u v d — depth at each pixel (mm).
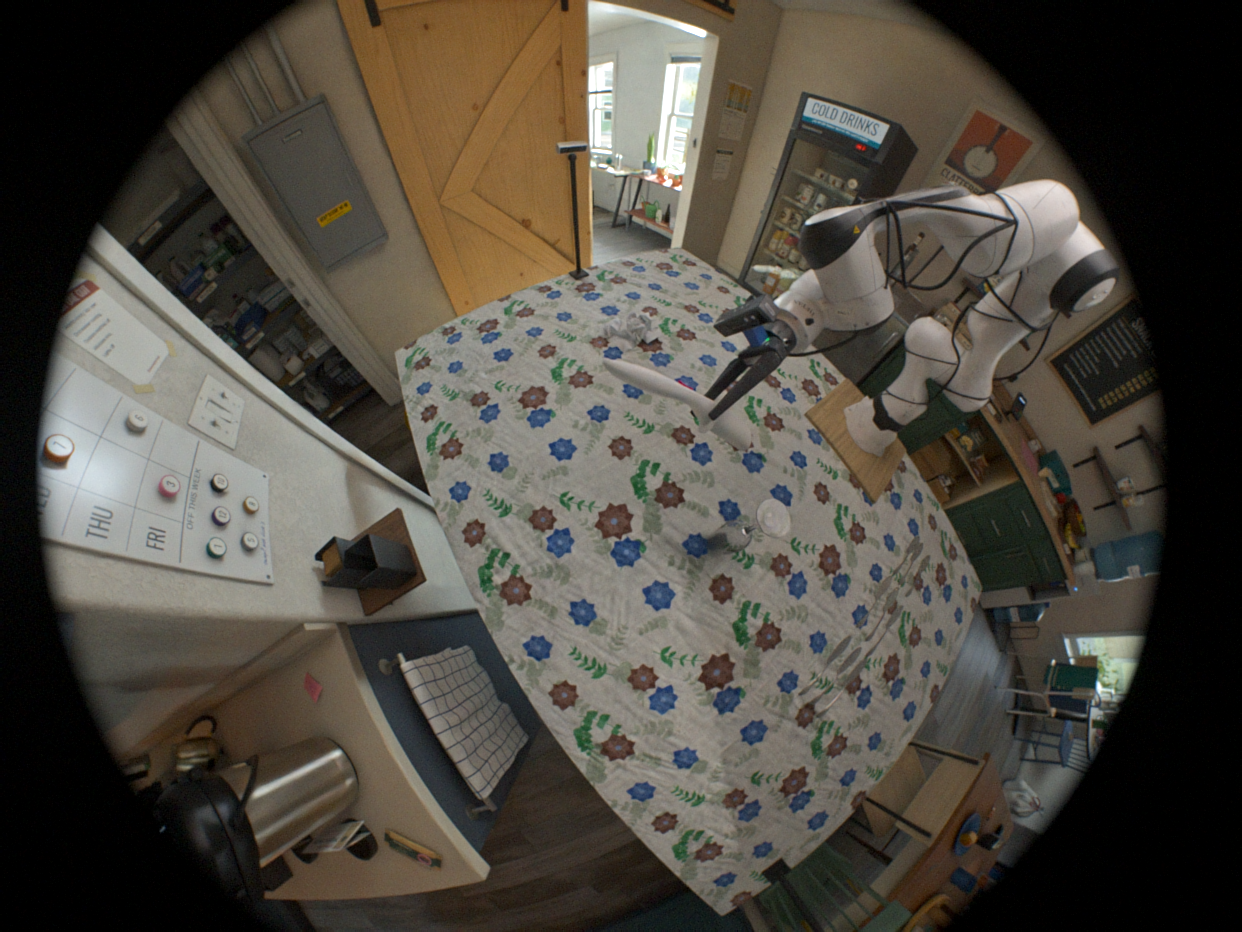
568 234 1529
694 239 2089
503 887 586
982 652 928
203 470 215
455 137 704
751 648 469
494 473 612
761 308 284
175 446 165
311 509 492
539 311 834
